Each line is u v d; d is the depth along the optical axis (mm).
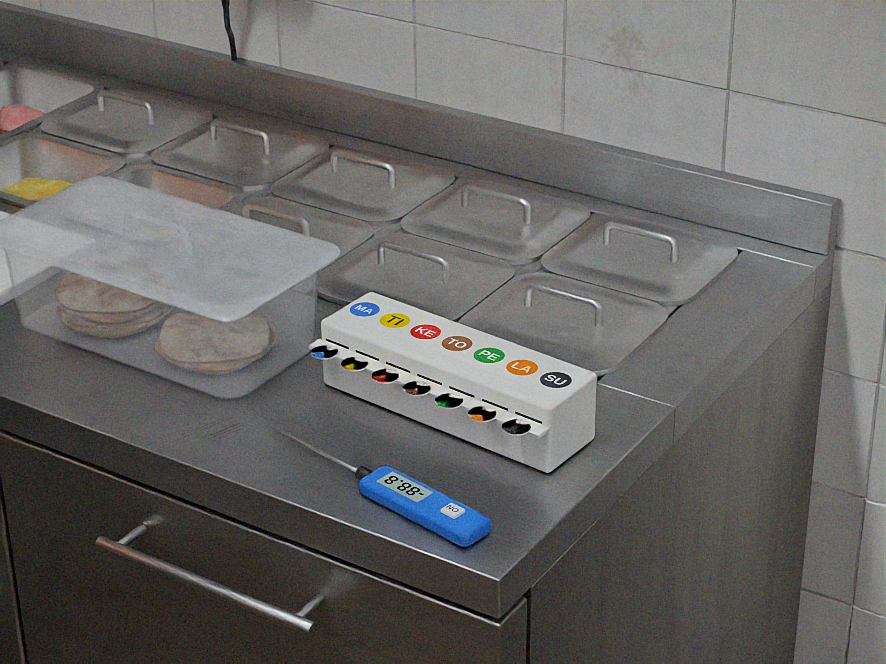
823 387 2104
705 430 1822
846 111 1947
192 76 2400
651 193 2092
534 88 2149
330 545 1603
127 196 2208
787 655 2258
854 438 2110
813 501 2177
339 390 1771
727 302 1915
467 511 1565
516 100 2169
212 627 1743
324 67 2306
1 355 1834
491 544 1553
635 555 1750
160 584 1759
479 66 2178
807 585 2232
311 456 1671
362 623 1626
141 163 2232
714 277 1953
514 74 2156
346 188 2140
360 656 1646
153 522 1726
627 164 2094
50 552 1834
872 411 2082
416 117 2229
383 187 2141
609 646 1753
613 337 1833
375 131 2272
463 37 2173
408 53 2226
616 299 1902
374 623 1617
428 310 1887
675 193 2075
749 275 1967
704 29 1998
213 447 1686
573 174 2139
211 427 1715
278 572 1659
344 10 2253
